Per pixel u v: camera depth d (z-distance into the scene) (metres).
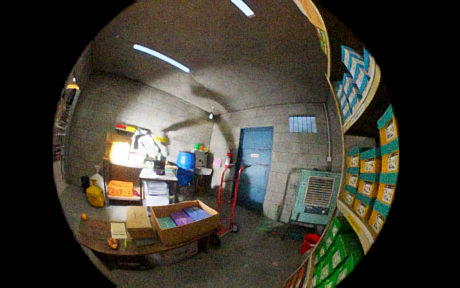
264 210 1.896
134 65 0.914
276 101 1.955
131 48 0.509
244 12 0.320
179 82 1.699
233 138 2.758
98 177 0.796
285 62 0.911
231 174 2.617
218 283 0.364
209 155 3.274
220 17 0.416
